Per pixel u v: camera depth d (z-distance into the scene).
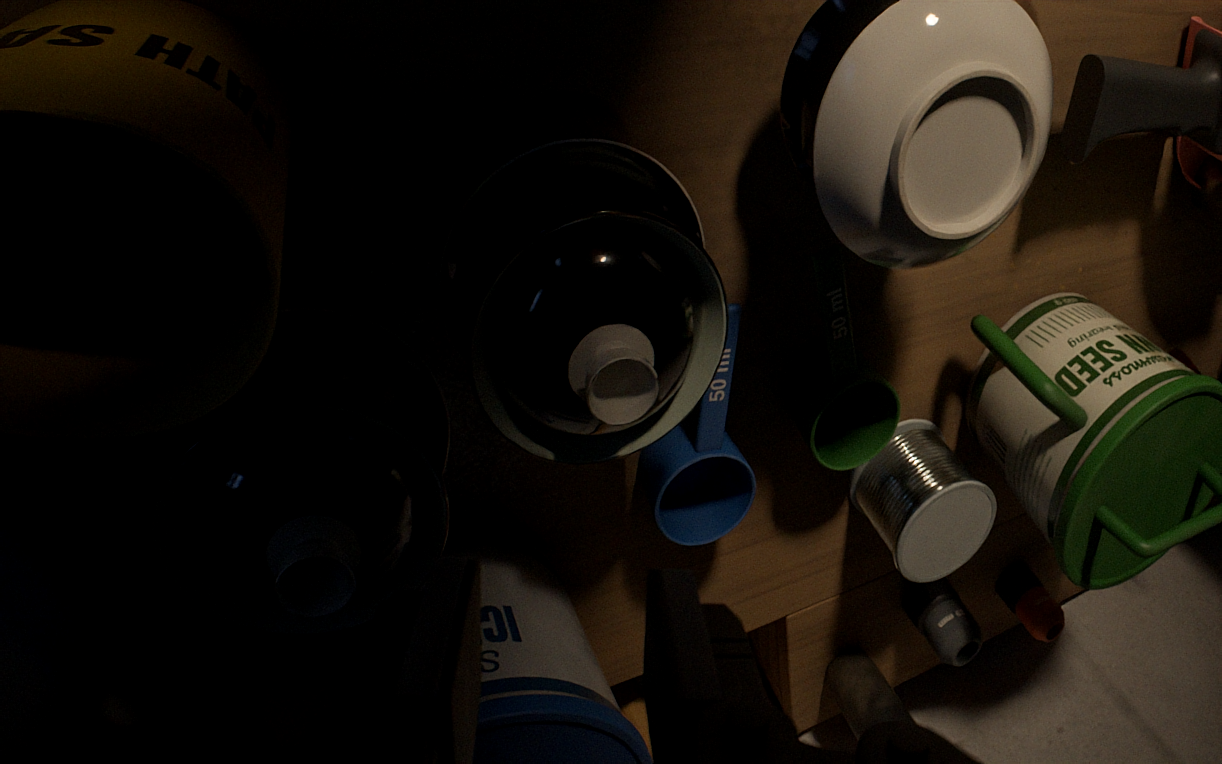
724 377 0.394
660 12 0.328
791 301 0.438
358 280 0.294
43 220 0.203
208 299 0.217
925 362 0.520
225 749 0.255
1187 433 0.509
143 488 0.269
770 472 0.484
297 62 0.247
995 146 0.347
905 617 0.634
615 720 0.332
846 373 0.440
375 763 0.070
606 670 0.473
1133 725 0.701
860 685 0.584
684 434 0.414
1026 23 0.343
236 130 0.186
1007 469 0.527
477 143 0.304
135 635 0.557
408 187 0.293
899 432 0.530
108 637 0.552
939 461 0.513
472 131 0.300
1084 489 0.465
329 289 0.288
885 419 0.481
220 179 0.166
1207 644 0.782
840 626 0.591
